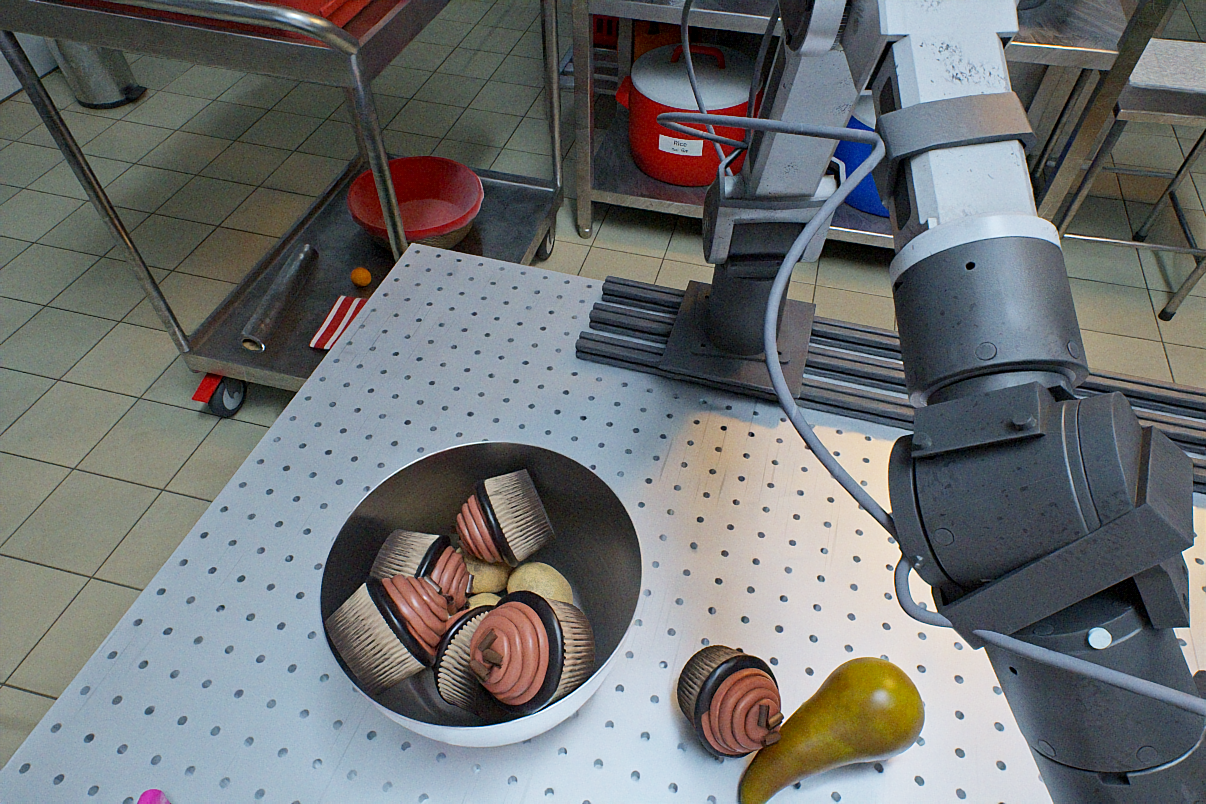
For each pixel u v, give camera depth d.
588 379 0.739
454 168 1.883
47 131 2.441
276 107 2.565
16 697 1.295
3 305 1.918
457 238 1.788
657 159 1.959
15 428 1.666
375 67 1.014
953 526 0.259
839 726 0.481
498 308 0.805
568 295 0.819
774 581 0.599
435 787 0.501
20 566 1.452
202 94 2.612
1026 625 0.257
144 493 1.559
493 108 2.582
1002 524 0.250
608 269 2.036
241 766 0.510
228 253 2.063
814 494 0.654
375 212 1.870
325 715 0.531
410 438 0.690
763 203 0.581
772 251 0.638
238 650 0.561
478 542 0.520
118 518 1.520
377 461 0.673
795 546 0.620
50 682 1.311
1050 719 0.270
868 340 0.751
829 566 0.609
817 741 0.481
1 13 1.067
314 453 0.678
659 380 0.739
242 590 0.592
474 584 0.552
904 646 0.566
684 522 0.634
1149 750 0.259
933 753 0.518
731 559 0.612
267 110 2.552
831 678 0.504
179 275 2.001
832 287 1.996
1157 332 1.888
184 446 1.637
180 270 2.014
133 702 0.537
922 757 0.517
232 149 2.395
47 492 1.559
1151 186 2.294
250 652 0.560
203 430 1.666
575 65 1.764
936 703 0.540
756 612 0.582
